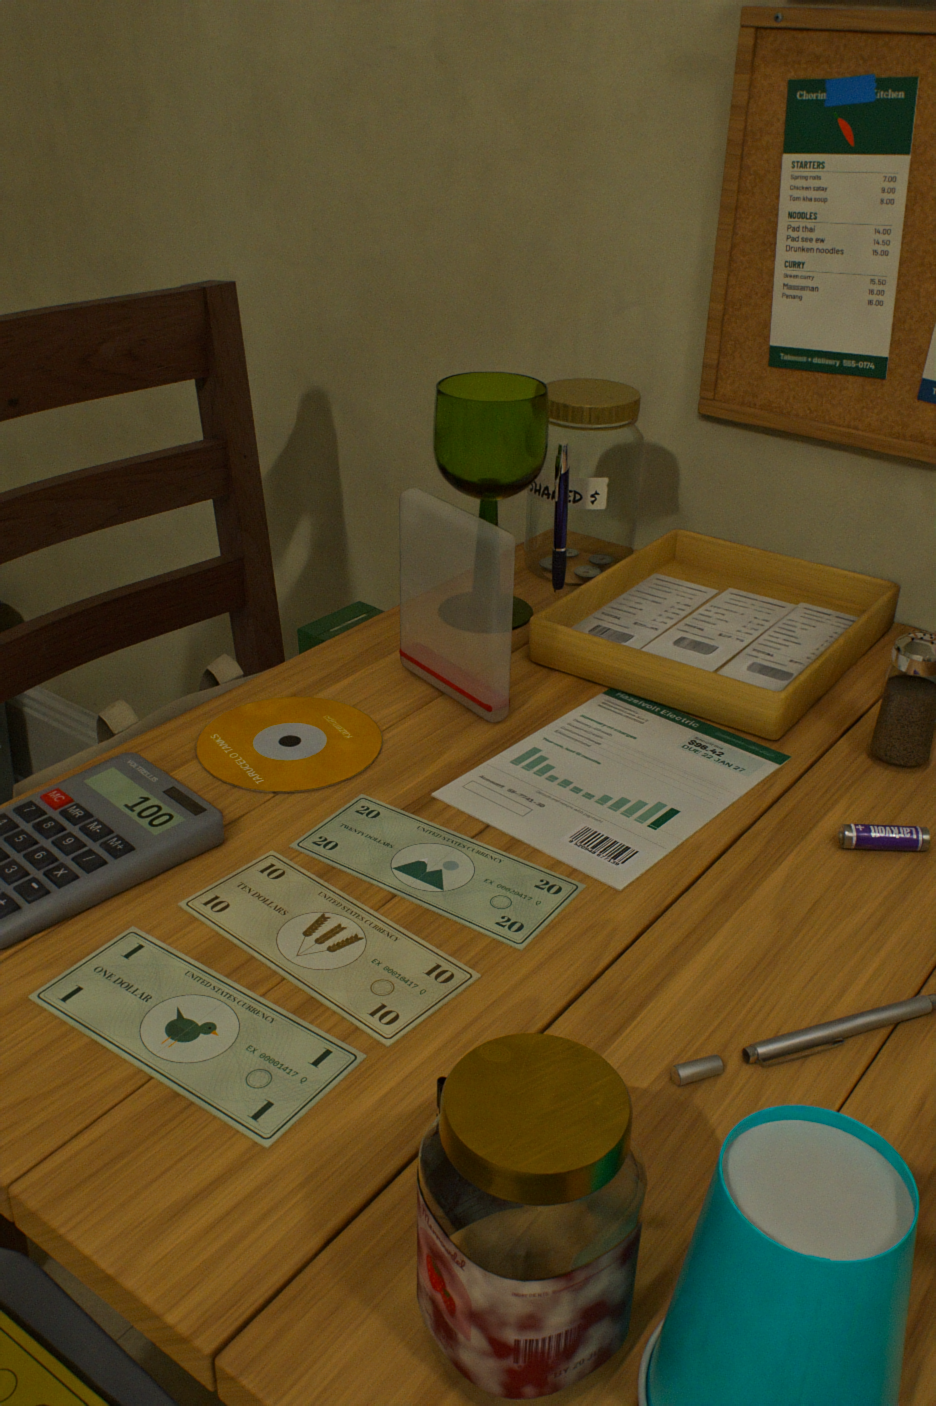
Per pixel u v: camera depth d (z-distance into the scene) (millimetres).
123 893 694
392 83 1207
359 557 1472
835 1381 386
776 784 802
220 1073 580
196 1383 1239
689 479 1172
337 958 649
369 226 1286
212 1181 528
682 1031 610
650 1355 461
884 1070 590
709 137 1043
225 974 639
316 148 1290
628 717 870
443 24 1151
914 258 969
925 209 952
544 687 908
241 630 1257
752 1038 607
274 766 807
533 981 638
